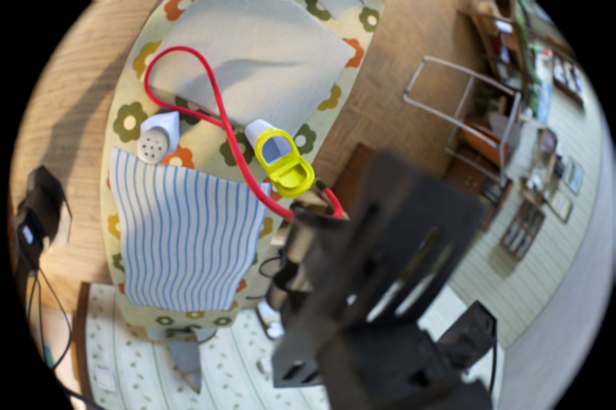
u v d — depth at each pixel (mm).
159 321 431
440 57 1324
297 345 71
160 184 270
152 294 372
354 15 235
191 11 136
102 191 209
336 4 211
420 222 51
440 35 1152
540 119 1342
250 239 429
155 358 448
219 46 197
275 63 251
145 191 260
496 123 1273
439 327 1471
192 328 516
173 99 212
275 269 816
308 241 96
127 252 287
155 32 129
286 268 126
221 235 388
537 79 1134
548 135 1205
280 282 115
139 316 383
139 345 443
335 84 315
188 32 158
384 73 1248
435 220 52
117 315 462
